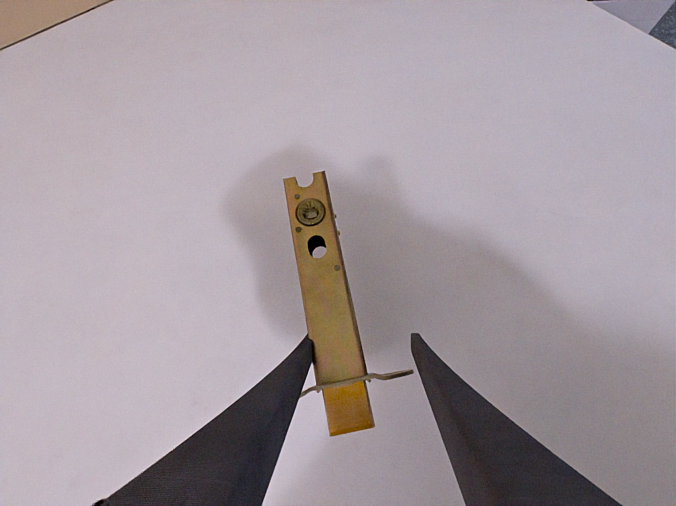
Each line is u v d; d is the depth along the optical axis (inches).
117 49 13.30
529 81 11.65
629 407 7.72
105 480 7.66
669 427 7.54
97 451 7.89
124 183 10.81
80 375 8.57
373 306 8.89
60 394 8.42
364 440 7.71
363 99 11.71
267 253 9.62
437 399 3.89
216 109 11.85
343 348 5.60
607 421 7.63
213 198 10.43
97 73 12.83
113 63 13.00
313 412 7.98
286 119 11.53
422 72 12.06
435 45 12.56
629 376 7.96
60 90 12.57
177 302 9.19
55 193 10.78
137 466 7.73
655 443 7.43
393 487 7.34
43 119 12.04
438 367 4.39
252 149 11.10
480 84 11.71
